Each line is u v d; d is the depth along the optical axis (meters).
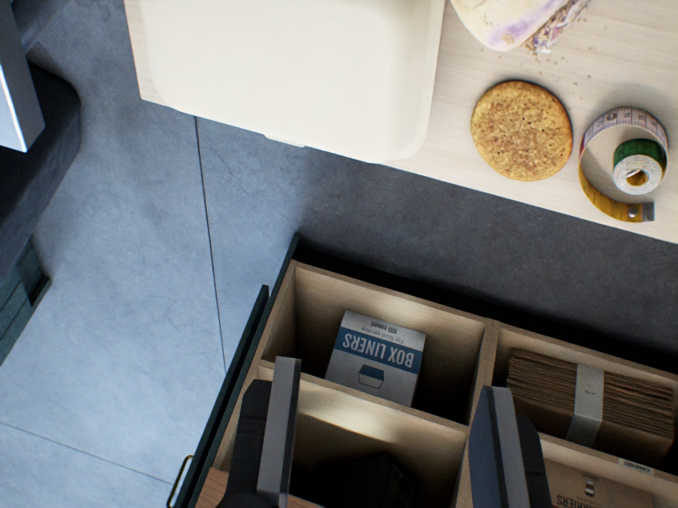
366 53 0.473
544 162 0.570
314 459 2.039
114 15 1.805
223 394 1.841
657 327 1.911
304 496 2.054
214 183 2.071
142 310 2.585
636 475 1.717
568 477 1.754
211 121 1.928
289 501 1.604
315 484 1.997
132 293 2.538
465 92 0.564
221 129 1.935
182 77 0.532
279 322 1.965
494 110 0.554
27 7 0.768
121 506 3.783
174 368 2.767
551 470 1.763
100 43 1.874
